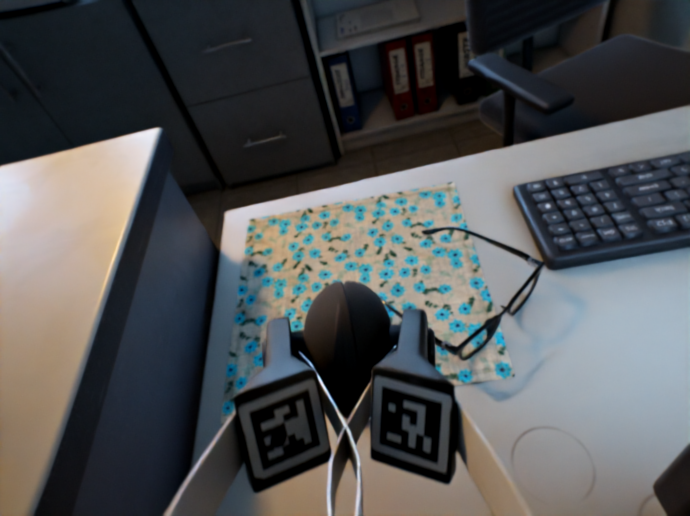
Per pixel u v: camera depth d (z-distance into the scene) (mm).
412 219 598
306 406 107
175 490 435
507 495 79
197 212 1967
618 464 372
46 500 280
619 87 1092
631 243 481
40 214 474
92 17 1470
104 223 440
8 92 1582
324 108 1993
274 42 1572
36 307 382
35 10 1474
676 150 581
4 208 497
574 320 461
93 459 338
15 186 523
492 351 456
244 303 565
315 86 1769
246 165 1917
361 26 1725
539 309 476
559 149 627
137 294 441
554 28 2018
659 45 1166
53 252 427
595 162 597
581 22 1823
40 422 307
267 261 604
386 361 108
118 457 366
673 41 1443
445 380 99
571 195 541
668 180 531
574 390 416
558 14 1151
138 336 428
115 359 370
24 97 1637
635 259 491
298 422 107
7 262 432
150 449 410
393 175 666
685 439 374
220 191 2032
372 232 598
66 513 292
